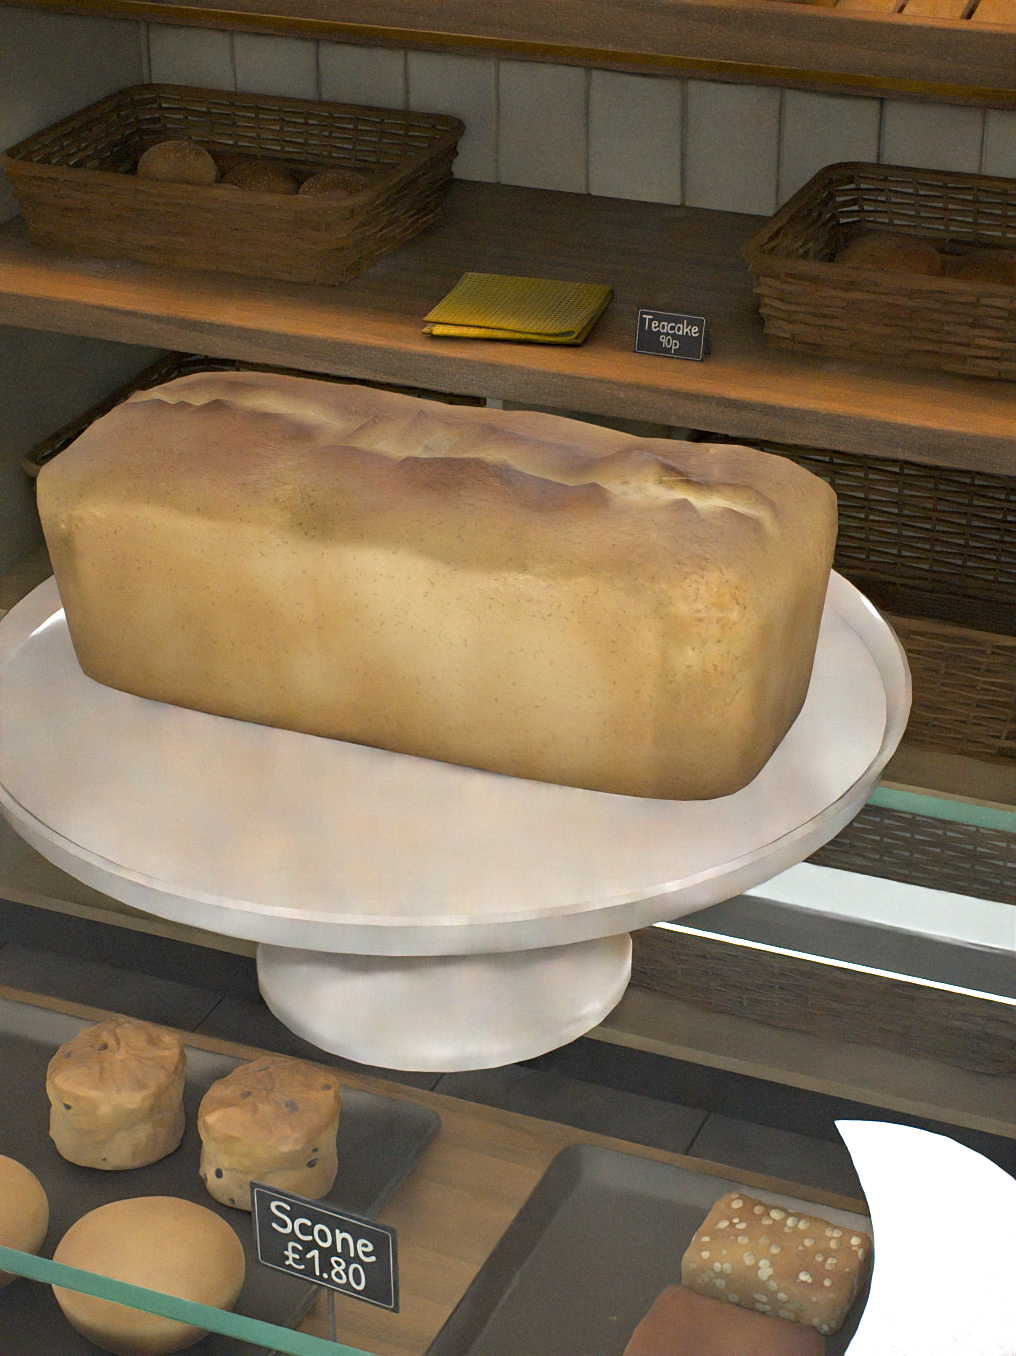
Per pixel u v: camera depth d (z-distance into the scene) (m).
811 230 2.752
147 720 0.745
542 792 0.709
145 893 0.662
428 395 3.196
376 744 0.723
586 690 0.685
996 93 2.425
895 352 2.565
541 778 0.706
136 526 0.717
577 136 3.018
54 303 2.779
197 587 0.718
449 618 0.689
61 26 3.020
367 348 2.655
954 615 2.969
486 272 2.825
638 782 0.696
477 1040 0.753
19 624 0.787
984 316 2.502
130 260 2.871
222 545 0.707
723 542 0.675
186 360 3.290
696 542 0.673
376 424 0.735
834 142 2.903
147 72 3.200
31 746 0.734
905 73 2.454
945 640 2.625
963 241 2.891
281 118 3.054
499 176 3.086
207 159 2.891
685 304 2.734
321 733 0.728
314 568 0.699
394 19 2.630
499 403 2.649
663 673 0.675
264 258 2.794
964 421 2.461
